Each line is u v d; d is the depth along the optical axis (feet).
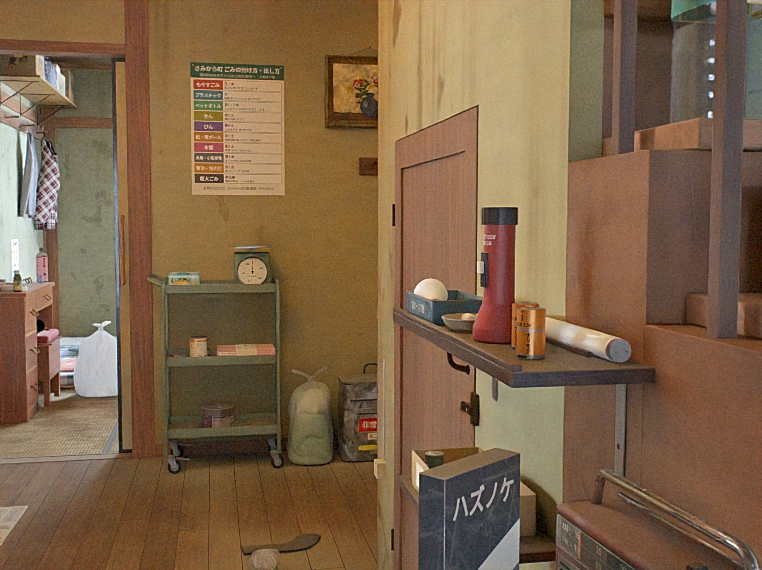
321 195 13.335
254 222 13.163
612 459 3.549
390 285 7.983
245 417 13.180
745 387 2.653
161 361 13.033
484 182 5.184
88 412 16.117
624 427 3.424
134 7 12.578
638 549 2.205
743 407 2.665
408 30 7.142
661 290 3.275
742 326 2.940
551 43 4.139
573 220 3.908
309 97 13.197
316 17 13.136
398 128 7.567
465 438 5.602
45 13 12.385
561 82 4.026
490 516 2.348
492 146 5.029
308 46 13.143
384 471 8.267
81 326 24.402
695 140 3.214
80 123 23.987
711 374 2.834
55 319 24.215
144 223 12.811
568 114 3.951
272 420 13.219
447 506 2.203
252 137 13.065
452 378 5.991
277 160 13.157
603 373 3.145
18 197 20.787
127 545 9.514
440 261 6.275
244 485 11.689
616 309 3.499
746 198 3.319
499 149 4.907
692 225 3.282
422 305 4.623
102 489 11.496
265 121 13.086
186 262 13.006
